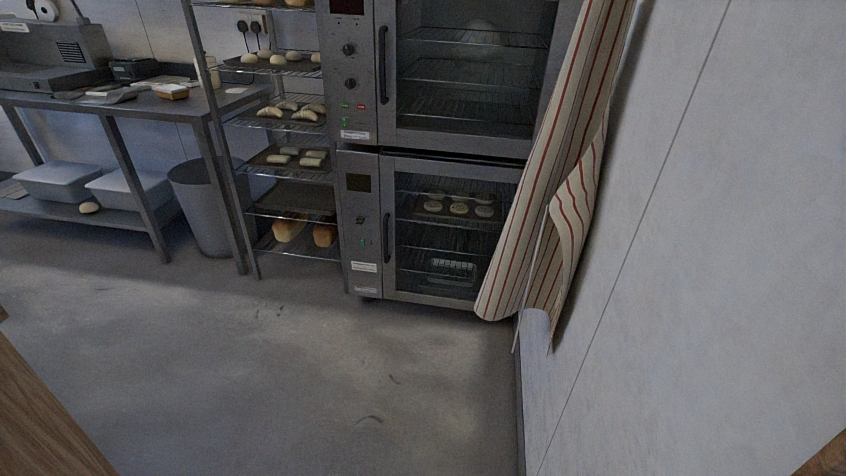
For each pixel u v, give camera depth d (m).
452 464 1.356
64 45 1.955
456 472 1.334
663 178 0.566
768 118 0.371
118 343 1.733
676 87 0.561
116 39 2.185
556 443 0.944
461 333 1.867
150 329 1.808
